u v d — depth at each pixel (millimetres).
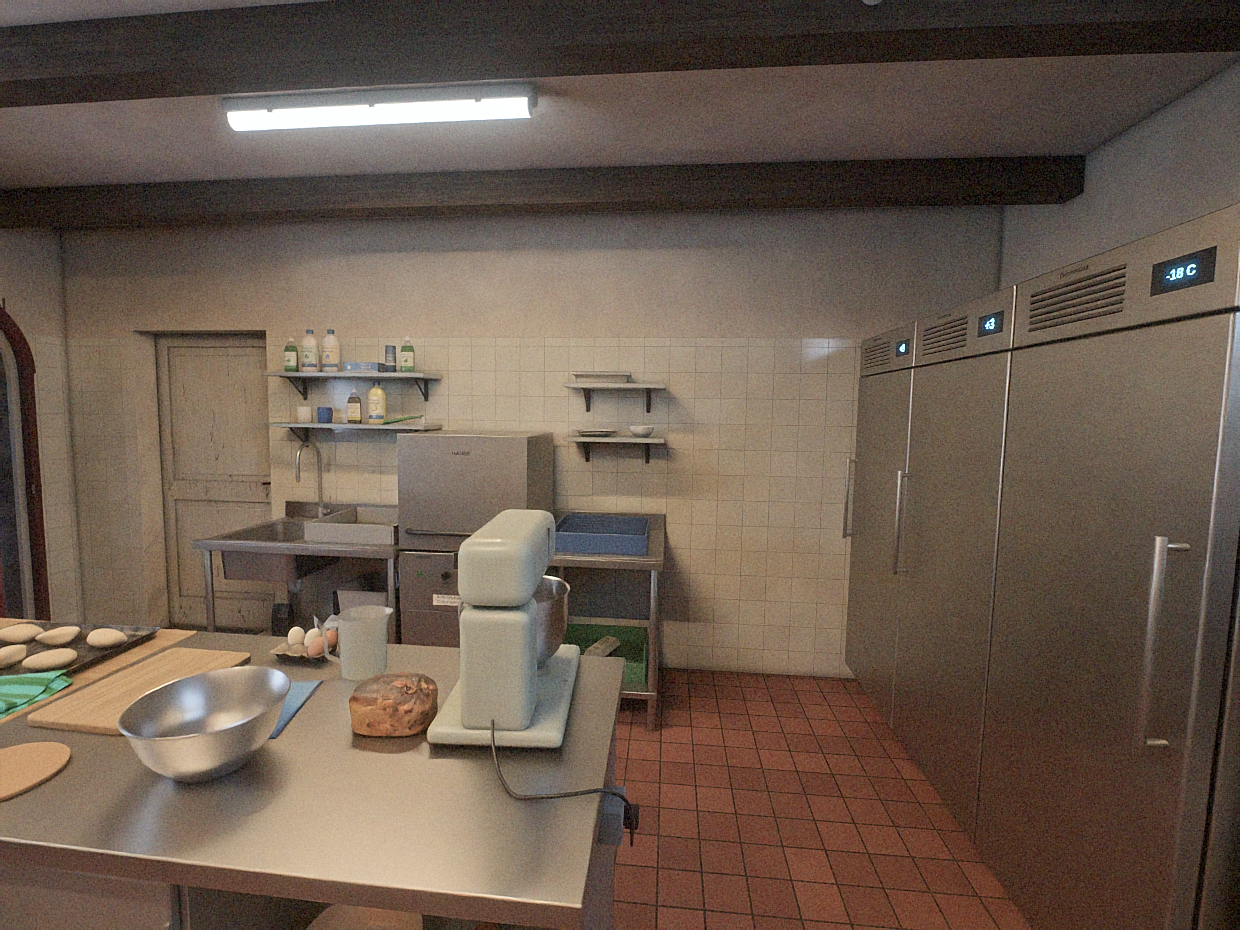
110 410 3703
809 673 3361
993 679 1787
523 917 764
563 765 1057
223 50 1622
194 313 3588
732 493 3324
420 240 3399
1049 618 1532
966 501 1978
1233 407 1054
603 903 1258
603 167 2653
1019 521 1676
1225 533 1073
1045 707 1538
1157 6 1368
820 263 3173
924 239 3106
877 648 2770
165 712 1068
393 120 2060
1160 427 1196
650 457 3357
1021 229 2888
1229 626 1096
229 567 2990
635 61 1588
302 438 3577
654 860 1958
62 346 3675
